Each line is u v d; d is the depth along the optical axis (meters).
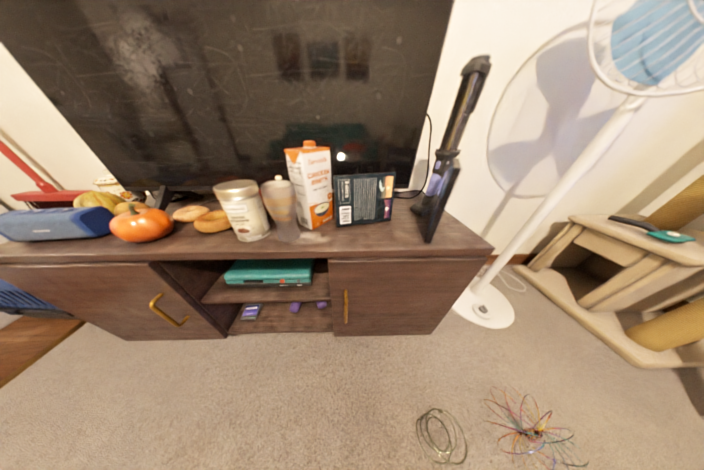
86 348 0.621
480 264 0.370
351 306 0.470
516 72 0.489
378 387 0.522
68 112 0.386
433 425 0.455
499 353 0.600
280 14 0.305
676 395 0.503
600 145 0.394
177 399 0.501
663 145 0.618
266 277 0.487
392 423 0.458
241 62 0.342
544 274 0.882
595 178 0.691
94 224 0.380
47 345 0.630
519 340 0.637
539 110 0.546
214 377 0.546
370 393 0.511
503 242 0.901
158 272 0.374
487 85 0.506
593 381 0.532
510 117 0.556
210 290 0.513
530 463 0.402
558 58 0.473
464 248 0.353
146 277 0.376
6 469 0.399
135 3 0.294
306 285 0.514
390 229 0.421
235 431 0.447
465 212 0.780
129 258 0.351
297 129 0.415
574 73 0.493
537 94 0.521
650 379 0.536
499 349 0.611
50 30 0.311
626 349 0.580
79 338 0.651
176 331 0.545
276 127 0.411
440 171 0.426
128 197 0.521
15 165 0.619
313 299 0.485
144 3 0.295
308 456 0.412
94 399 0.502
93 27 0.310
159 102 0.378
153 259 0.354
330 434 0.442
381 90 0.372
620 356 0.590
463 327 0.680
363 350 0.611
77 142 0.577
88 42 0.321
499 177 0.681
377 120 0.406
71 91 0.364
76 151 0.594
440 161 0.418
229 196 0.308
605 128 0.384
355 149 0.445
